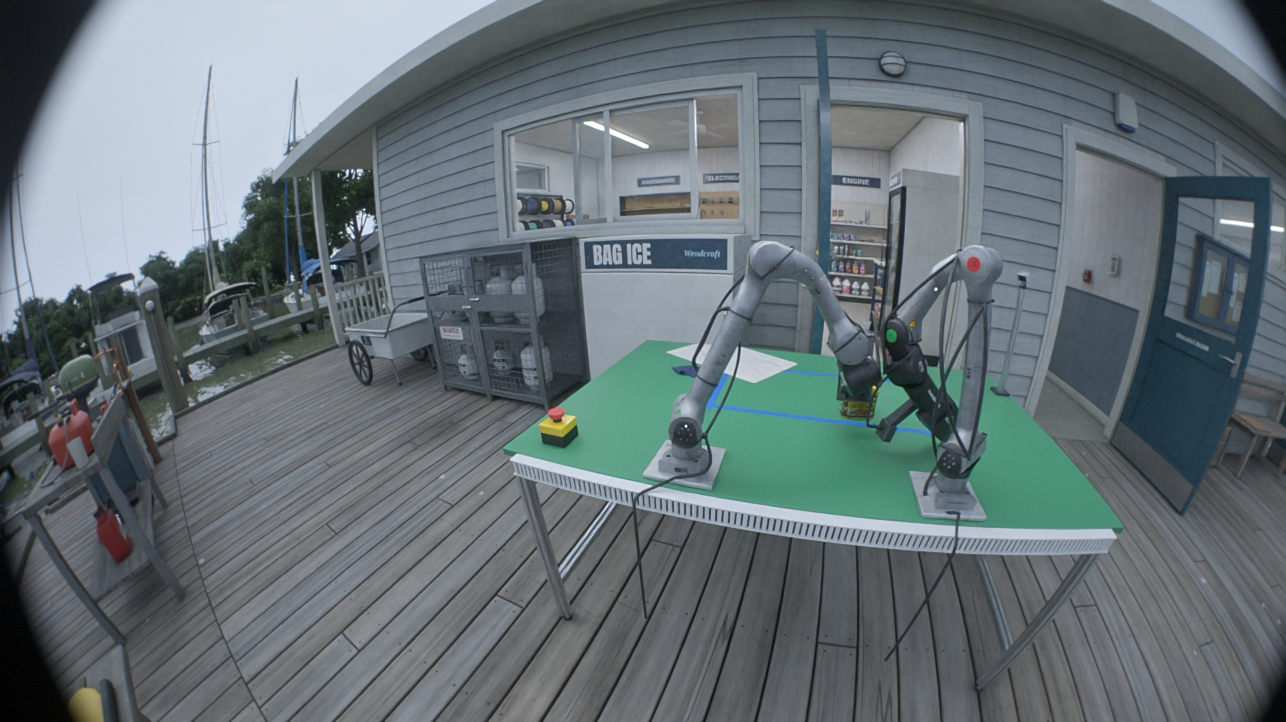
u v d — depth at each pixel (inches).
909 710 29.16
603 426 38.97
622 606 48.62
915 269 123.21
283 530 52.47
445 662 36.98
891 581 49.00
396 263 143.41
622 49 82.98
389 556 52.86
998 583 42.49
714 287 73.24
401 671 34.03
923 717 27.75
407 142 118.29
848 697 32.83
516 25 76.26
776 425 38.17
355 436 91.12
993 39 49.87
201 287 1471.24
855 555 54.56
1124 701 15.59
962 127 64.64
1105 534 16.88
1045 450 28.70
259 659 26.75
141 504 32.35
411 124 114.70
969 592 42.70
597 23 81.25
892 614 42.82
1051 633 30.90
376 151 125.21
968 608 40.17
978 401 20.29
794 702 33.55
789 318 96.88
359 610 41.24
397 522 61.20
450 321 115.01
